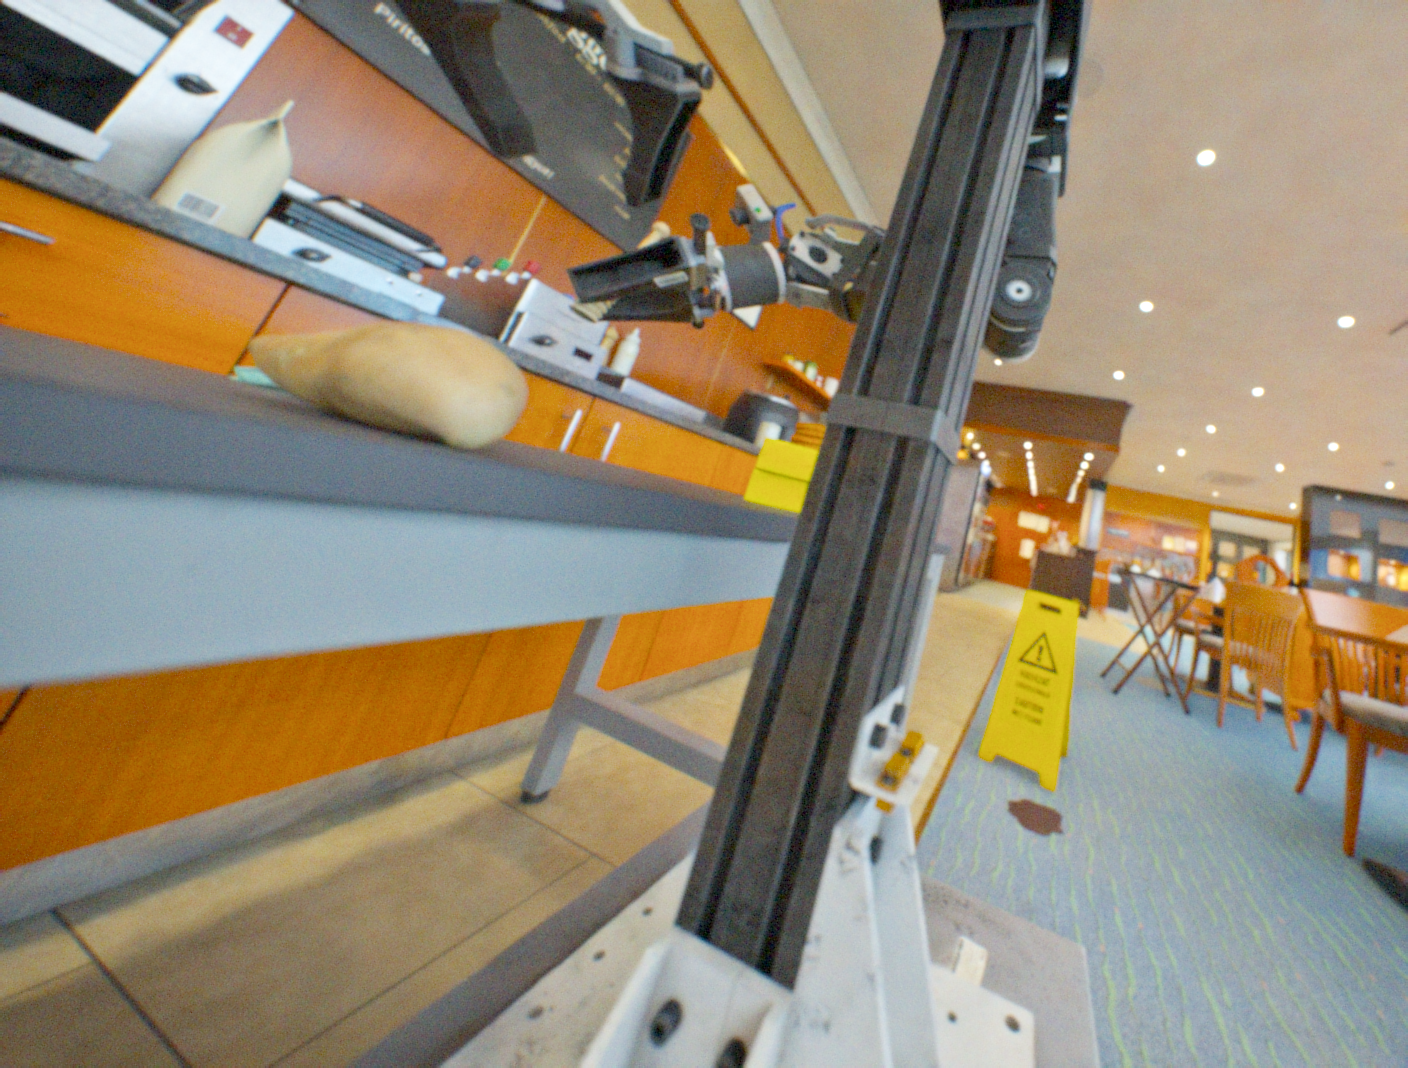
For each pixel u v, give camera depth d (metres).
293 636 0.128
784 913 0.183
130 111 0.570
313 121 0.994
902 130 2.565
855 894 0.172
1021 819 1.253
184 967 0.539
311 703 0.704
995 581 10.366
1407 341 3.313
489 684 0.935
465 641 0.882
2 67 0.649
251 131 0.587
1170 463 7.913
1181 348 4.136
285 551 0.125
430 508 0.145
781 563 0.354
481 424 0.177
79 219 0.486
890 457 0.219
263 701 0.659
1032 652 1.678
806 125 2.568
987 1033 0.232
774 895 0.178
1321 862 1.409
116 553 0.102
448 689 0.869
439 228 1.212
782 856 0.180
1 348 0.139
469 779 0.928
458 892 0.700
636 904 0.256
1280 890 1.213
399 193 1.133
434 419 0.169
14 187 0.455
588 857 0.814
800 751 0.190
